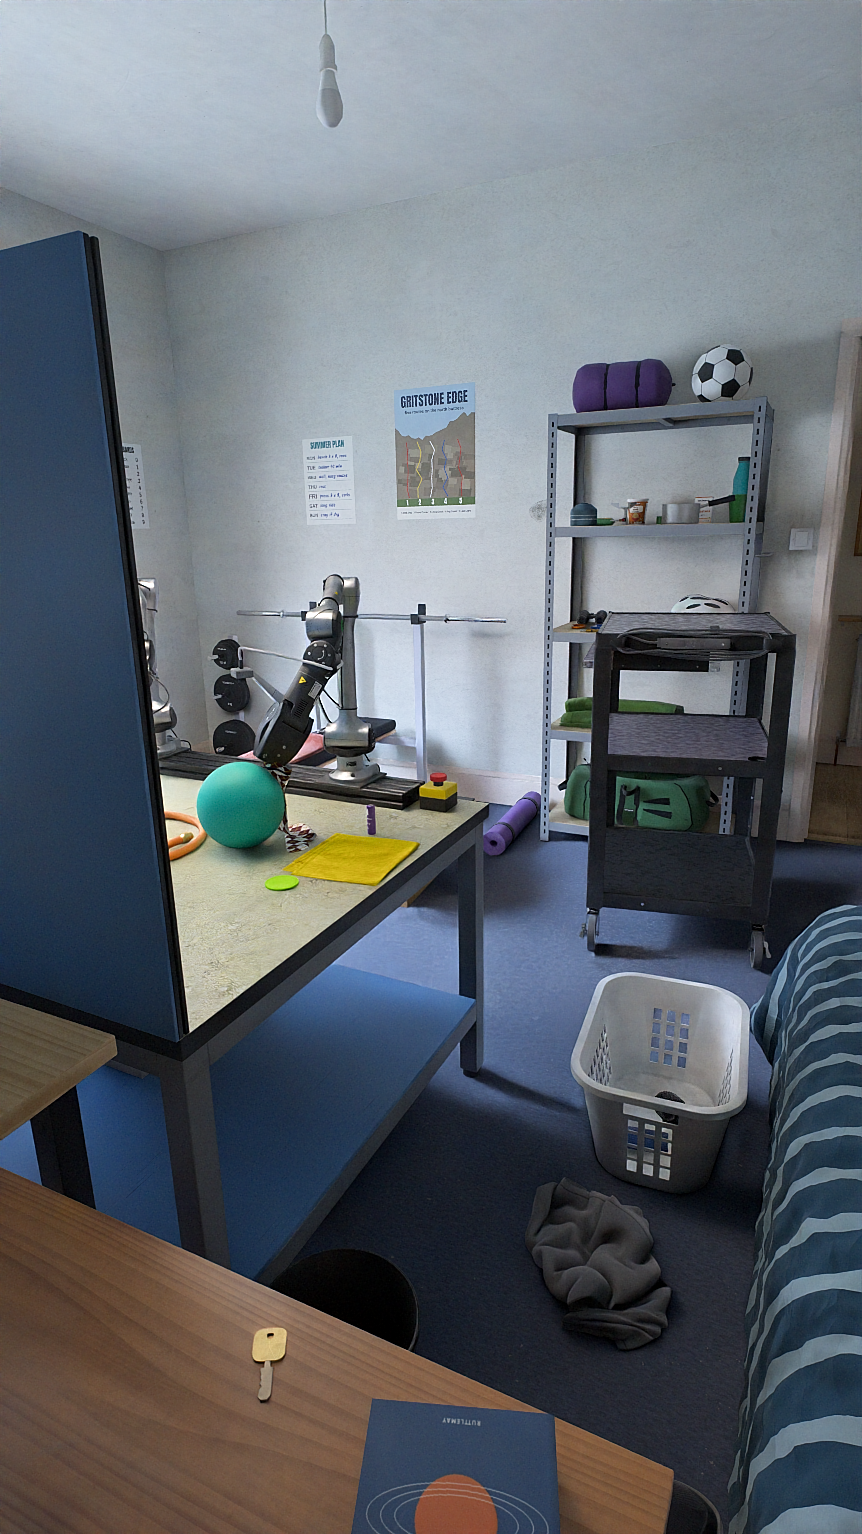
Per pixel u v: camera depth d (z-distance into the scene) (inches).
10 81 105.01
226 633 187.15
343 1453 20.21
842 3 92.96
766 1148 73.77
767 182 121.98
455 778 170.22
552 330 140.28
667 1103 64.68
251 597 181.59
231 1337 23.20
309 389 162.66
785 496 131.51
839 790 170.93
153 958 41.16
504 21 94.87
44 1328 23.58
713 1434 50.73
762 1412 35.19
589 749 156.73
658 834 127.90
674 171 126.70
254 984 47.49
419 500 158.59
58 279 33.01
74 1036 38.69
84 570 36.48
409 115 115.91
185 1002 42.34
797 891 124.79
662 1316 57.56
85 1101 67.83
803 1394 33.20
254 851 67.13
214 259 164.33
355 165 131.39
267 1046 74.55
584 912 119.56
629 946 109.64
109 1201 57.58
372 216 148.52
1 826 44.08
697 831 139.06
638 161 128.42
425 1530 17.28
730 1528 39.05
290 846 67.20
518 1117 78.34
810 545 131.47
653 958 106.47
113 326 159.86
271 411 167.57
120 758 38.53
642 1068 83.89
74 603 37.29
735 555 136.94
